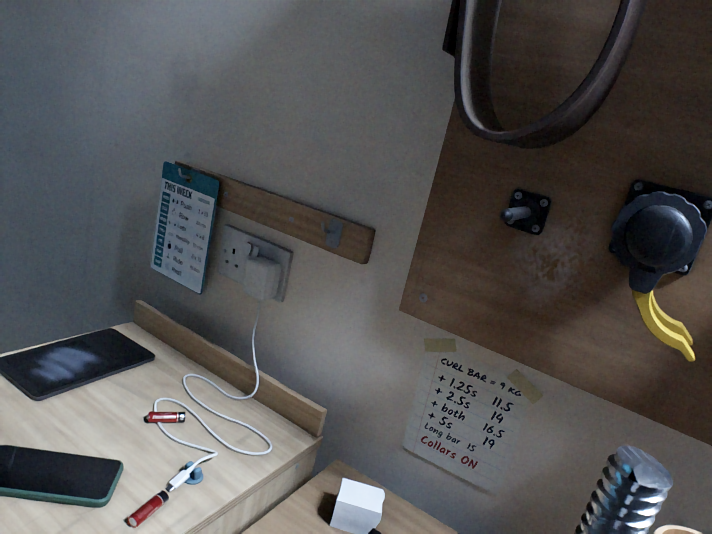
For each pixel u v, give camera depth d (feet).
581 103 1.493
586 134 1.805
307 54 2.449
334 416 2.652
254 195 2.663
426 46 2.133
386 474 2.527
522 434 2.134
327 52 2.389
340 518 2.046
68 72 3.507
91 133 3.449
